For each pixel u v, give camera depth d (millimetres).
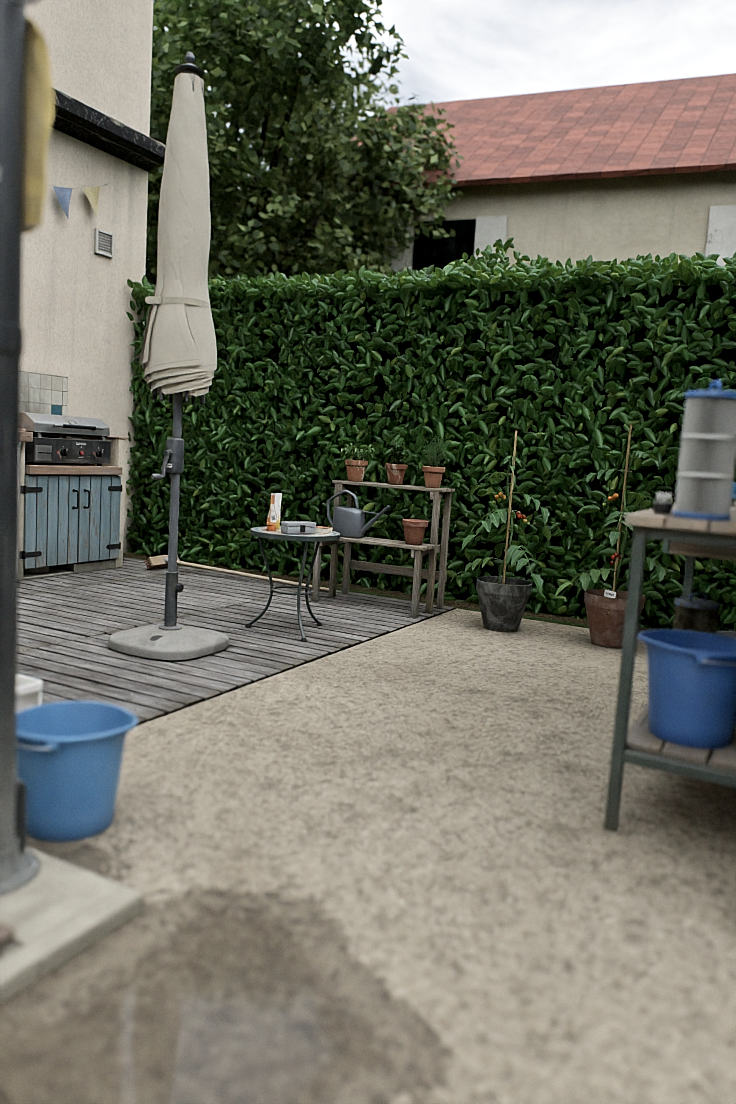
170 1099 1182
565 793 2362
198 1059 1261
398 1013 1393
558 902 1775
